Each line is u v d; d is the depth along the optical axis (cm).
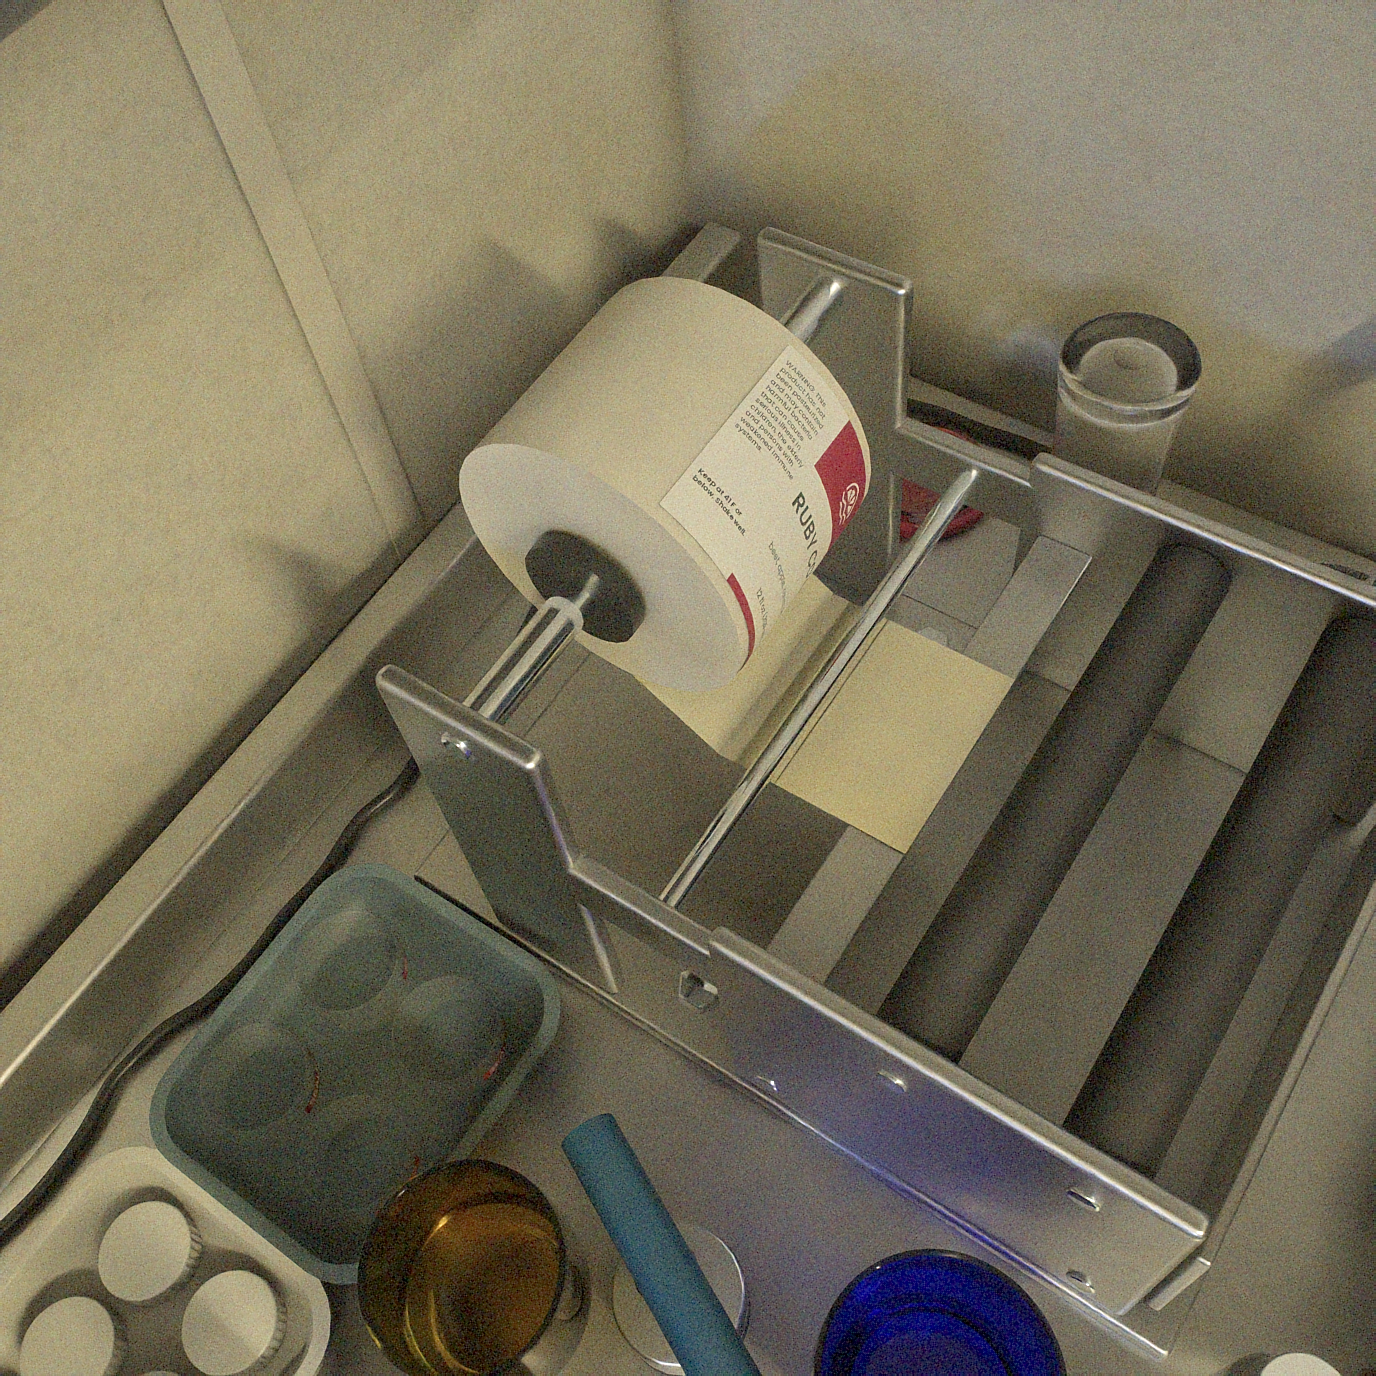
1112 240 70.9
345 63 58.5
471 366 75.1
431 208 66.9
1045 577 60.4
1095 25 62.7
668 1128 61.8
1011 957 49.6
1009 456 79.1
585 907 55.6
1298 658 58.0
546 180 73.5
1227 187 64.9
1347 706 52.3
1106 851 65.1
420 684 48.1
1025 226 73.4
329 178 60.6
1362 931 52.5
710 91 79.0
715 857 53.1
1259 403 73.2
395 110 62.1
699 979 63.1
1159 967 48.4
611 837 68.1
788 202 82.0
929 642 59.2
